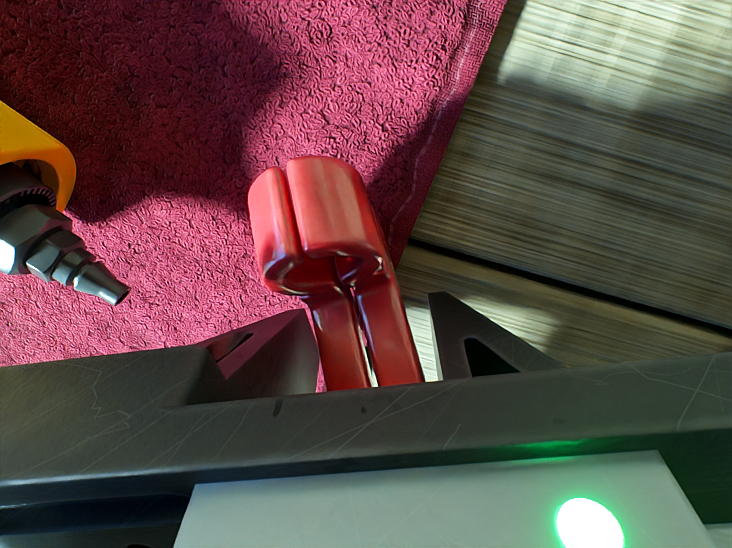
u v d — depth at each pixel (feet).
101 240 0.342
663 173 0.305
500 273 0.347
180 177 0.320
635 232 0.321
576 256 0.331
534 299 0.345
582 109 0.296
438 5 0.269
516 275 0.352
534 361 0.226
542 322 0.351
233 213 0.326
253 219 0.231
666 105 0.291
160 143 0.312
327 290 0.264
